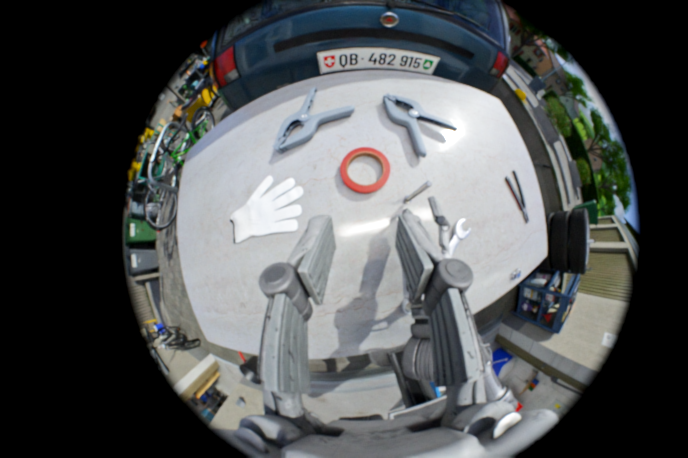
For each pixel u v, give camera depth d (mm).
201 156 224
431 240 66
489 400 158
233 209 260
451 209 333
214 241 245
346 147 304
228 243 255
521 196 375
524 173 396
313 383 933
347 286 298
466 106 363
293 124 274
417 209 321
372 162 311
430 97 342
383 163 295
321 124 296
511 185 359
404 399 408
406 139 323
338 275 296
